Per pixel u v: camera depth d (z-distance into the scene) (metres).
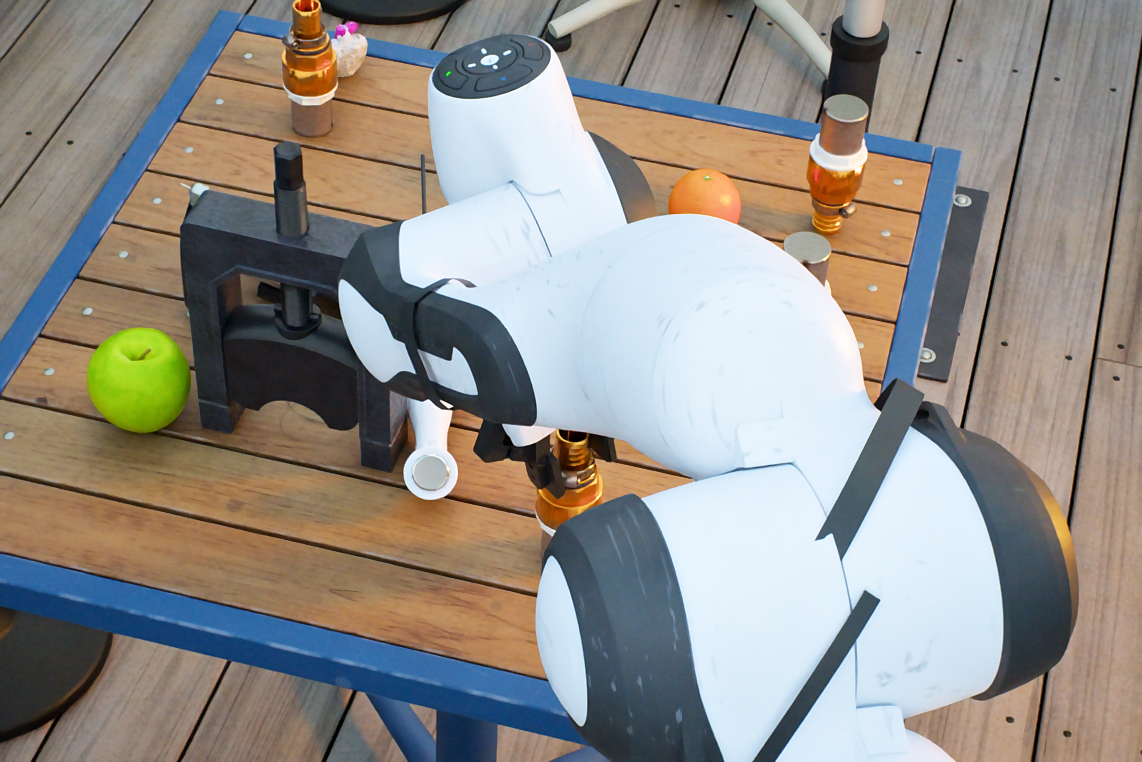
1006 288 2.915
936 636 0.832
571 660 0.827
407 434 1.634
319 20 1.823
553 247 1.171
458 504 1.593
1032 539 0.844
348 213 1.824
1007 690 0.870
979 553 0.839
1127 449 2.707
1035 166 3.107
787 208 1.854
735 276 0.882
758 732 0.825
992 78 3.255
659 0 3.392
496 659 1.492
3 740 2.312
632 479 1.619
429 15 3.288
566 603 0.829
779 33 3.315
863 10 2.642
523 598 1.532
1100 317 2.913
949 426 0.875
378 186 1.851
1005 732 2.386
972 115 3.187
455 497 1.601
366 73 1.965
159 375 1.581
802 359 0.869
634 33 3.299
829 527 0.828
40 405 1.651
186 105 1.921
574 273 0.986
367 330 1.170
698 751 0.817
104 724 2.341
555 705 1.465
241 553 1.550
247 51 1.981
